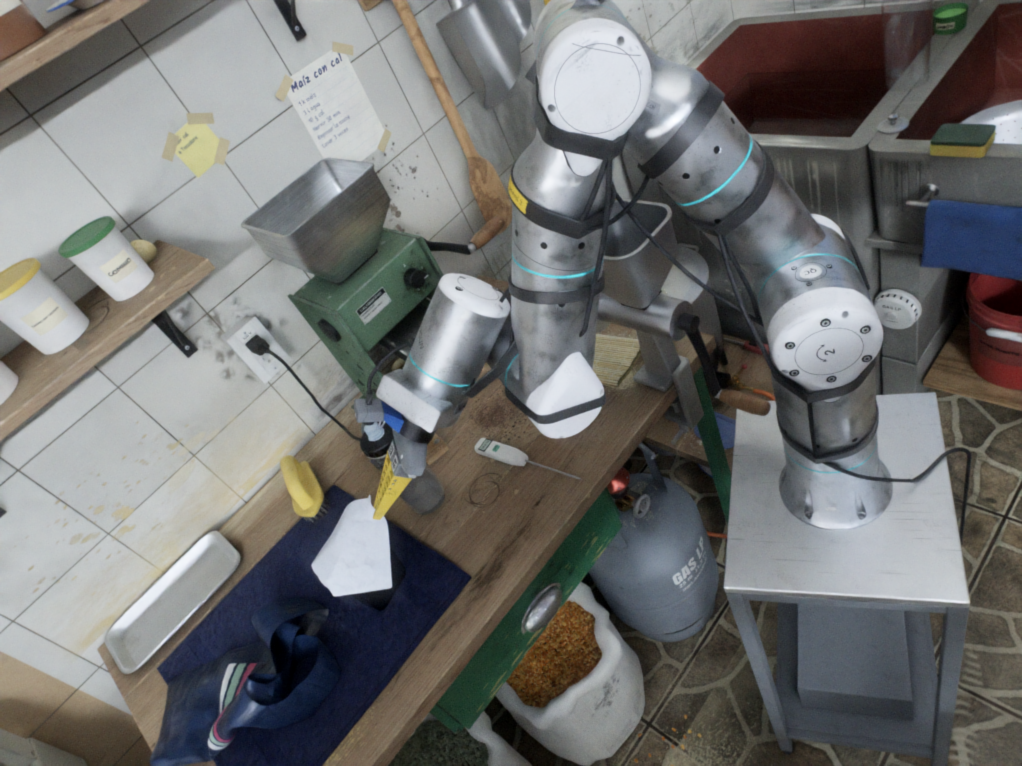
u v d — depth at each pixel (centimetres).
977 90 169.5
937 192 141.6
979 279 177.2
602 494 120.9
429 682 100.5
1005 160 129.2
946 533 96.0
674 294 165.5
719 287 206.7
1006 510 170.2
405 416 95.1
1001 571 161.4
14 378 98.4
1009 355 169.4
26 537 119.0
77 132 107.8
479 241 130.5
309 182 129.8
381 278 127.3
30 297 95.8
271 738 103.3
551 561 115.9
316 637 107.3
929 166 139.4
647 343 118.0
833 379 81.0
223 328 132.4
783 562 101.8
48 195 107.5
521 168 69.6
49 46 84.3
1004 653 150.2
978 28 160.9
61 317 99.4
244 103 123.6
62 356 99.3
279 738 102.8
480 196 157.6
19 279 94.1
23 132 103.2
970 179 136.1
